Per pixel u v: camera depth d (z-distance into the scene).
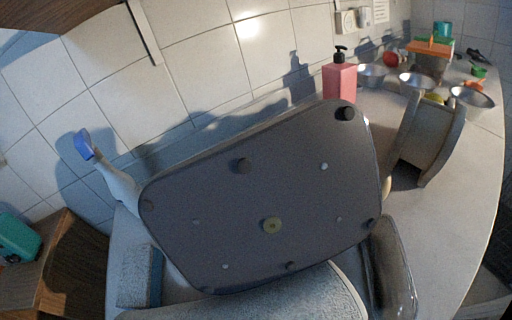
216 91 0.454
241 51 0.427
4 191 0.302
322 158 0.124
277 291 0.124
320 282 0.115
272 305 0.113
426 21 0.570
